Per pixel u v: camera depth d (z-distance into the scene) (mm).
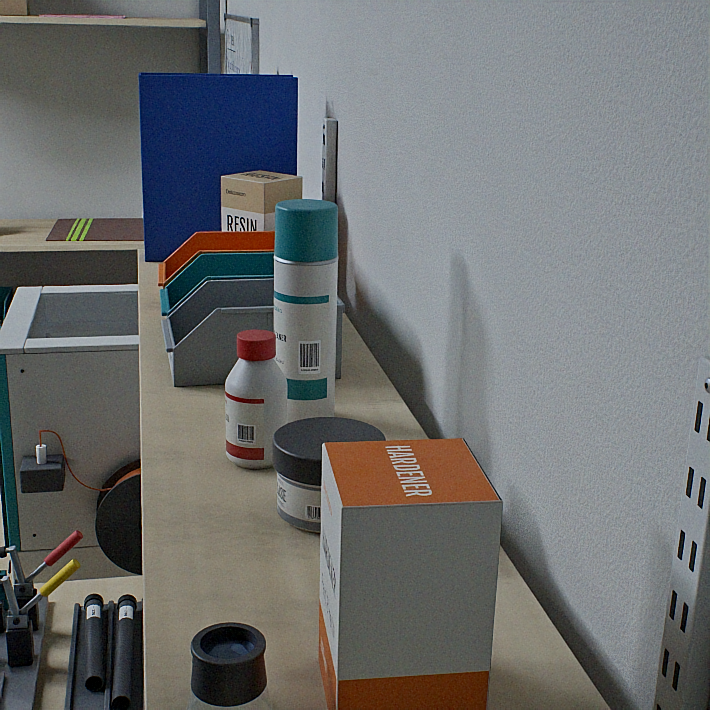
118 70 3431
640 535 574
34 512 1887
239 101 1422
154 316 1216
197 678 518
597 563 631
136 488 1824
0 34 3330
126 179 3542
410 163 1033
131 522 1842
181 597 646
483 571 498
